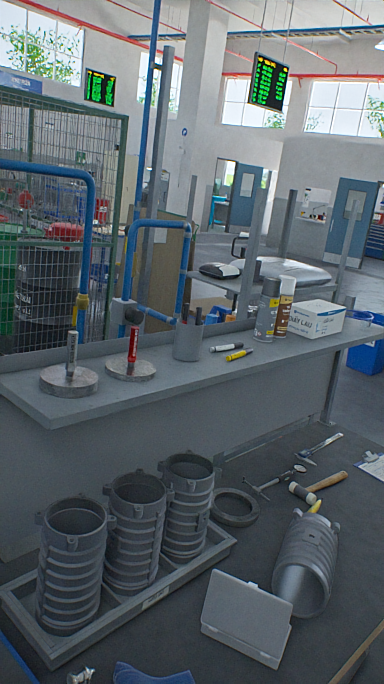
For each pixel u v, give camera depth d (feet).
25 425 4.432
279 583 4.821
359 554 5.626
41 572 4.091
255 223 8.082
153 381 4.495
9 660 3.311
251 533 5.647
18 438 4.419
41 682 3.780
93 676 3.877
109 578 4.547
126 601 4.312
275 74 38.389
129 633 4.258
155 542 4.506
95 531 3.962
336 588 5.100
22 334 15.030
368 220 47.248
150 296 20.744
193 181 8.837
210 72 50.201
